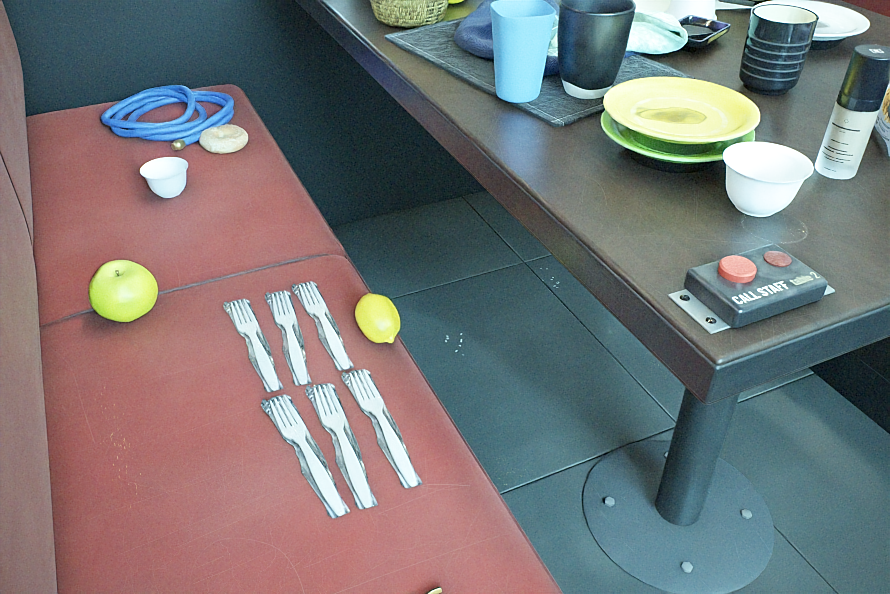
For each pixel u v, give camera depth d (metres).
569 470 1.394
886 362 1.431
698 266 0.590
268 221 1.203
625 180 0.737
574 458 1.417
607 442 1.448
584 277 0.668
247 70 1.718
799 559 1.249
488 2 1.106
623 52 0.847
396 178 2.047
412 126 1.979
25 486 0.560
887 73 0.675
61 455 0.832
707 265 0.590
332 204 2.008
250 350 0.963
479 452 1.427
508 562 0.728
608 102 0.761
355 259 1.926
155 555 0.729
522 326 1.719
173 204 1.244
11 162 0.939
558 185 0.729
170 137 1.421
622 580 1.218
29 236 0.939
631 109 0.774
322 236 1.181
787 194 0.656
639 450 1.421
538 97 0.883
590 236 0.659
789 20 0.898
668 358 0.584
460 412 1.508
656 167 0.749
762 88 0.890
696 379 0.559
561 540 1.276
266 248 1.145
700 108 0.776
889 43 1.040
